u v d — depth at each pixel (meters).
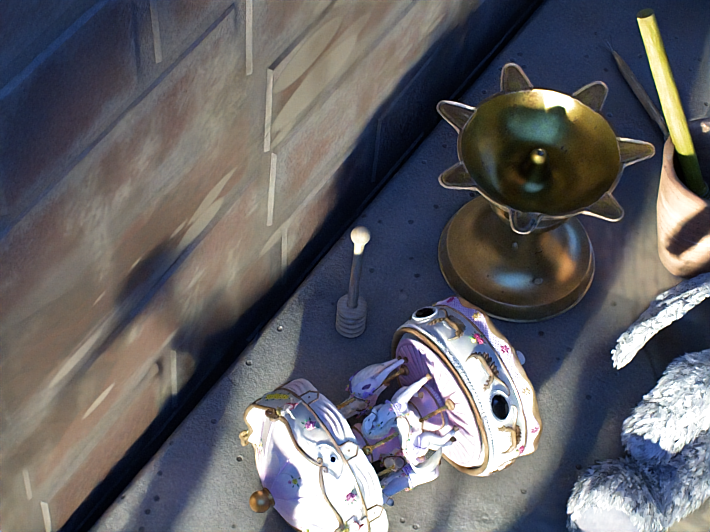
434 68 1.282
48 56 0.784
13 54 0.760
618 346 1.099
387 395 1.139
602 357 1.165
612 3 1.357
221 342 1.177
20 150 0.804
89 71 0.824
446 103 1.129
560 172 1.135
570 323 1.179
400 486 1.055
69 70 0.807
